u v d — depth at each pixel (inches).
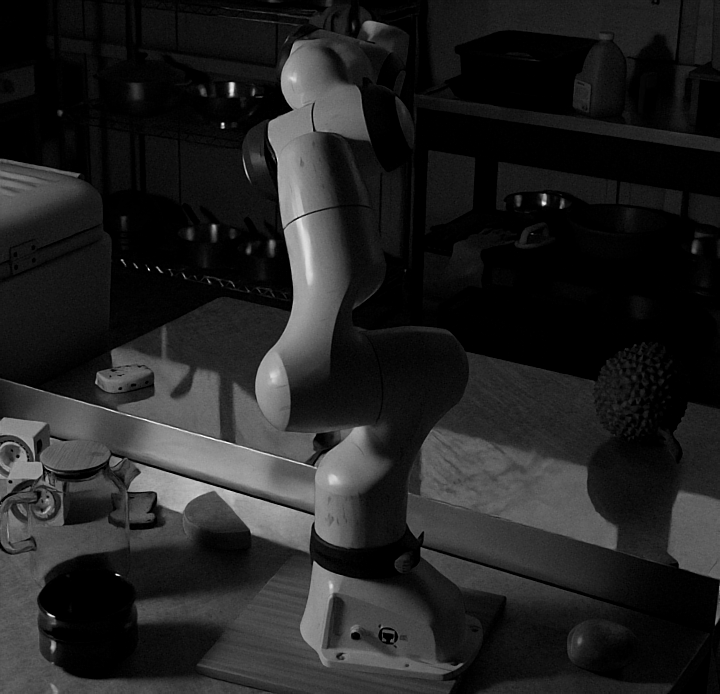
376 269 71.58
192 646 75.80
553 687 73.16
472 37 207.81
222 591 80.66
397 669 72.67
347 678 72.46
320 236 71.22
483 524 83.43
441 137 190.84
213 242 216.25
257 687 72.46
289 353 69.35
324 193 71.62
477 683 73.34
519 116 184.01
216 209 238.18
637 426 96.15
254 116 218.79
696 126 178.50
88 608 76.64
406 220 216.92
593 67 179.67
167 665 74.23
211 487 91.63
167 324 116.34
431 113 190.55
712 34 178.14
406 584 73.12
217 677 73.13
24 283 103.51
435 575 74.70
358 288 70.92
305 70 77.84
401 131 75.44
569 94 189.26
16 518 86.50
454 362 71.40
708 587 77.66
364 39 93.66
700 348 204.53
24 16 244.76
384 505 72.02
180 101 230.51
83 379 106.29
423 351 70.83
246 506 89.49
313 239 71.33
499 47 197.90
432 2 209.26
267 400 69.35
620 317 188.69
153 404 102.63
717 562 84.43
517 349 197.22
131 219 223.63
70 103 246.62
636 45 193.99
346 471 71.92
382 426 71.49
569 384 107.17
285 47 84.66
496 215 208.00
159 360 109.73
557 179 207.71
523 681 73.57
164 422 100.02
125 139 243.13
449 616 73.41
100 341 112.49
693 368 198.32
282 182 72.97
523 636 77.23
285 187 72.70
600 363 193.65
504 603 79.49
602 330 191.34
